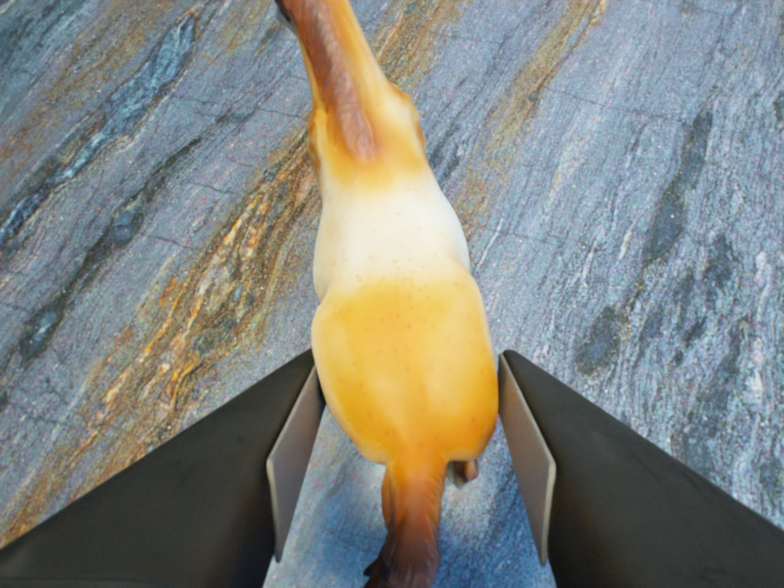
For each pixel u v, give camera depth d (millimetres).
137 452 247
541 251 272
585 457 97
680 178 283
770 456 232
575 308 261
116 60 333
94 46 338
